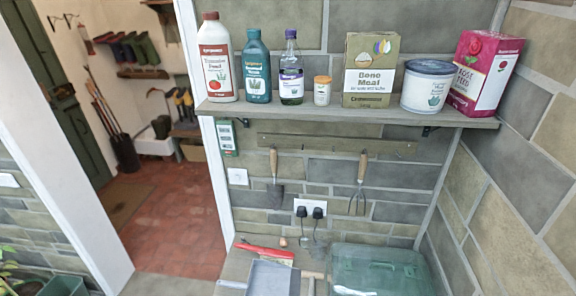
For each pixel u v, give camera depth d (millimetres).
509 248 654
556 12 560
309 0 781
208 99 850
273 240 1308
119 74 3073
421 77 692
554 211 540
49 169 1412
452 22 754
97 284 1926
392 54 693
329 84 774
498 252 693
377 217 1178
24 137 1284
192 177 3117
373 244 1281
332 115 749
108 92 3018
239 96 886
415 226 1183
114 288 1919
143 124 3622
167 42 2927
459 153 909
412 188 1073
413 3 743
